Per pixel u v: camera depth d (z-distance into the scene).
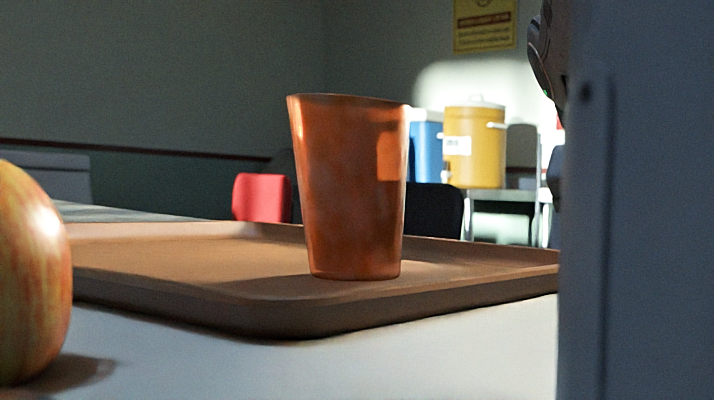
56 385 0.212
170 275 0.422
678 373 0.138
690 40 0.132
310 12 3.959
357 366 0.252
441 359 0.269
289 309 0.273
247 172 3.861
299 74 3.982
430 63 3.585
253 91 3.797
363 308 0.302
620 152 0.144
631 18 0.140
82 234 0.575
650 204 0.140
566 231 0.165
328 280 0.436
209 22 3.552
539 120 3.241
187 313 0.296
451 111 2.890
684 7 0.133
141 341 0.273
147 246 0.577
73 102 3.170
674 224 0.137
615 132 0.144
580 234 0.152
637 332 0.144
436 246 0.603
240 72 3.723
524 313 0.379
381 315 0.315
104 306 0.338
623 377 0.147
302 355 0.264
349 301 0.288
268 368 0.244
